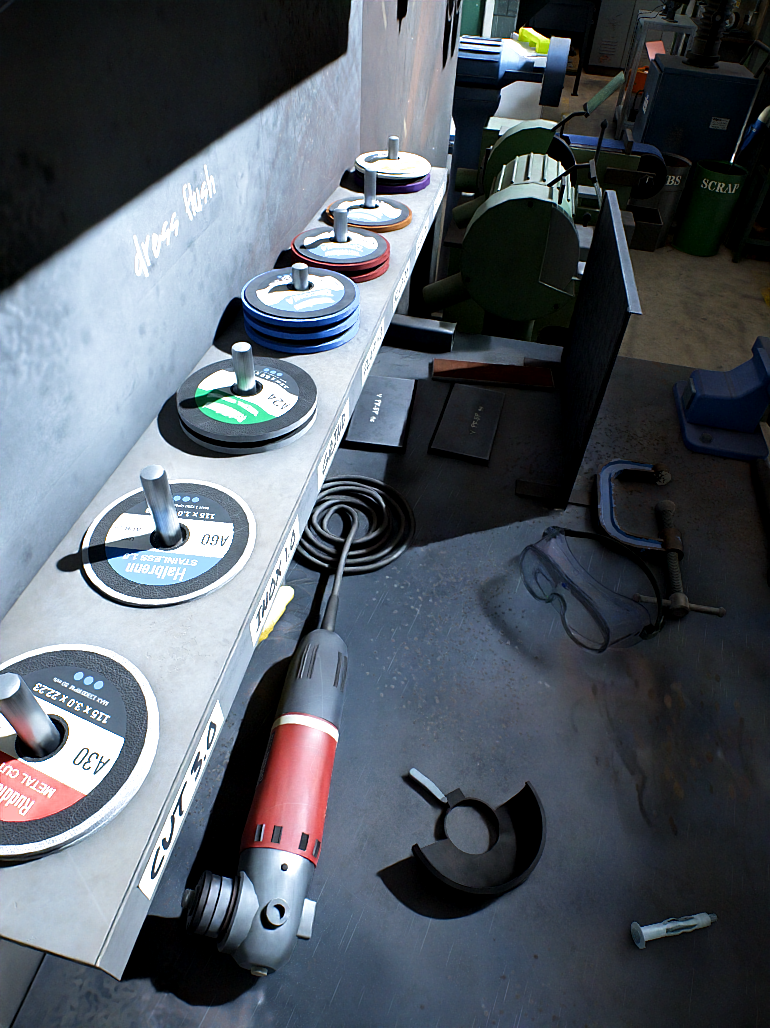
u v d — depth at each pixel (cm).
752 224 359.4
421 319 117.4
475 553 82.9
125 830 30.5
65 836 29.3
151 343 50.5
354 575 79.5
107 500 46.2
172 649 37.7
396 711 66.9
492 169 148.3
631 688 69.9
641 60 739.4
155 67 43.6
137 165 43.9
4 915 27.6
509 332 148.2
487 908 54.2
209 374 55.0
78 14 35.1
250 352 50.1
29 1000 47.8
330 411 54.8
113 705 34.0
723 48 476.2
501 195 112.1
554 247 115.7
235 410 51.0
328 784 57.0
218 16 50.6
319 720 59.5
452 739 64.9
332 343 61.3
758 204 351.6
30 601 39.6
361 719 66.1
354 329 63.2
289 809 53.0
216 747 63.3
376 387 106.2
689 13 698.3
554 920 53.6
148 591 40.2
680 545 82.0
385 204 85.8
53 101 34.7
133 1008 47.9
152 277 48.8
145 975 49.5
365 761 63.0
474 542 84.3
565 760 63.8
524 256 114.6
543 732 65.9
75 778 31.2
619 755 64.4
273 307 59.8
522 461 96.3
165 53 44.4
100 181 40.3
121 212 43.2
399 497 88.7
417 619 75.3
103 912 27.9
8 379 35.6
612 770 63.3
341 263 70.3
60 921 27.6
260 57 59.9
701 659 72.9
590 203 149.8
